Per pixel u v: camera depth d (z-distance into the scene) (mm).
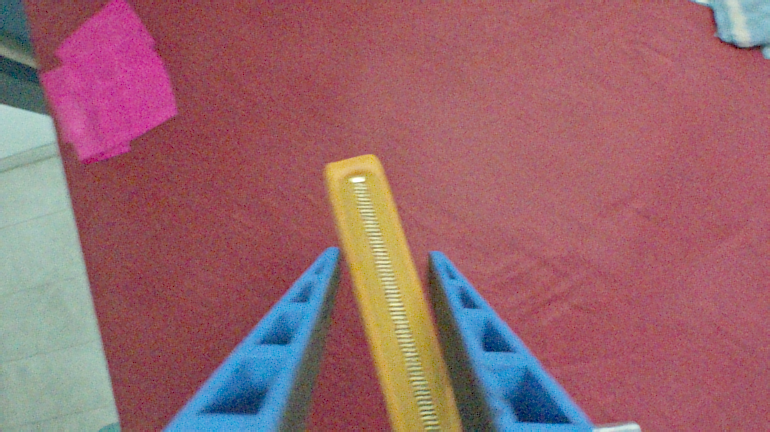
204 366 466
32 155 1245
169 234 463
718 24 384
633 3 398
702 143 396
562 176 412
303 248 446
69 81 444
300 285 83
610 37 401
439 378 89
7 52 655
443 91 422
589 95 406
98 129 460
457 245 427
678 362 408
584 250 413
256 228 451
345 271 442
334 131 436
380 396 444
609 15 401
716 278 401
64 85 443
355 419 449
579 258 414
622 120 404
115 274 473
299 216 445
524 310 423
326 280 86
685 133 398
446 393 89
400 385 87
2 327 1343
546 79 410
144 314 471
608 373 416
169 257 464
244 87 445
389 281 93
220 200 454
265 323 66
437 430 85
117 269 472
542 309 421
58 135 473
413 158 428
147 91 456
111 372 479
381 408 445
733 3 373
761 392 401
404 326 90
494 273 424
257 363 58
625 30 400
